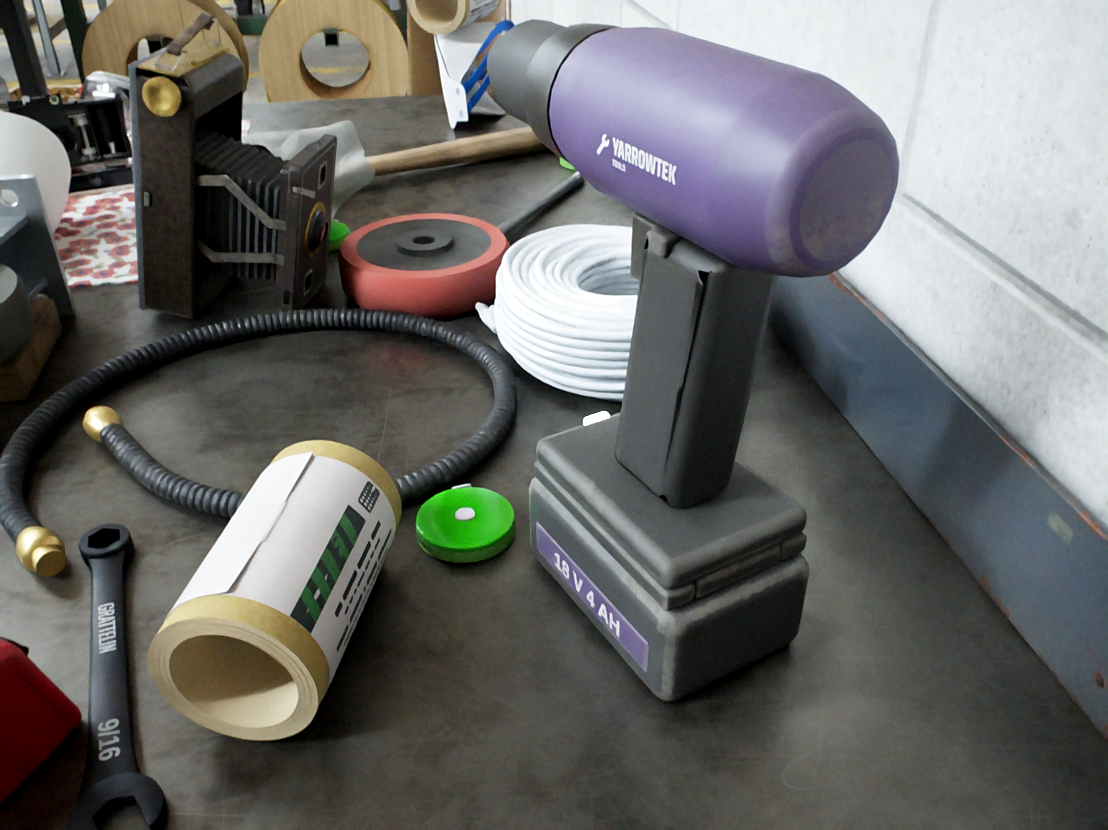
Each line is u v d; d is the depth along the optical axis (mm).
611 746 379
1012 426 432
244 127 1083
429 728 387
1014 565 428
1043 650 414
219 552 382
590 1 1153
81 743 381
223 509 491
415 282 666
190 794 361
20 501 489
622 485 403
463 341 637
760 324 344
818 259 285
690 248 331
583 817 353
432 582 459
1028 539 416
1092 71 362
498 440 546
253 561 370
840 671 412
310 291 707
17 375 587
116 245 798
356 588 397
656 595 372
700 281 323
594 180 347
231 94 654
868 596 450
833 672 411
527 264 634
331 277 750
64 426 573
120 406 591
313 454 431
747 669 413
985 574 451
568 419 578
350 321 669
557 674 411
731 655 397
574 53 350
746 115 276
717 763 373
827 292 585
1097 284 371
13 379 588
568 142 347
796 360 639
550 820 352
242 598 355
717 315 330
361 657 419
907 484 513
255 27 2893
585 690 403
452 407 590
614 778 367
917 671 412
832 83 282
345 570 392
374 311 669
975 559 458
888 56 504
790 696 400
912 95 485
